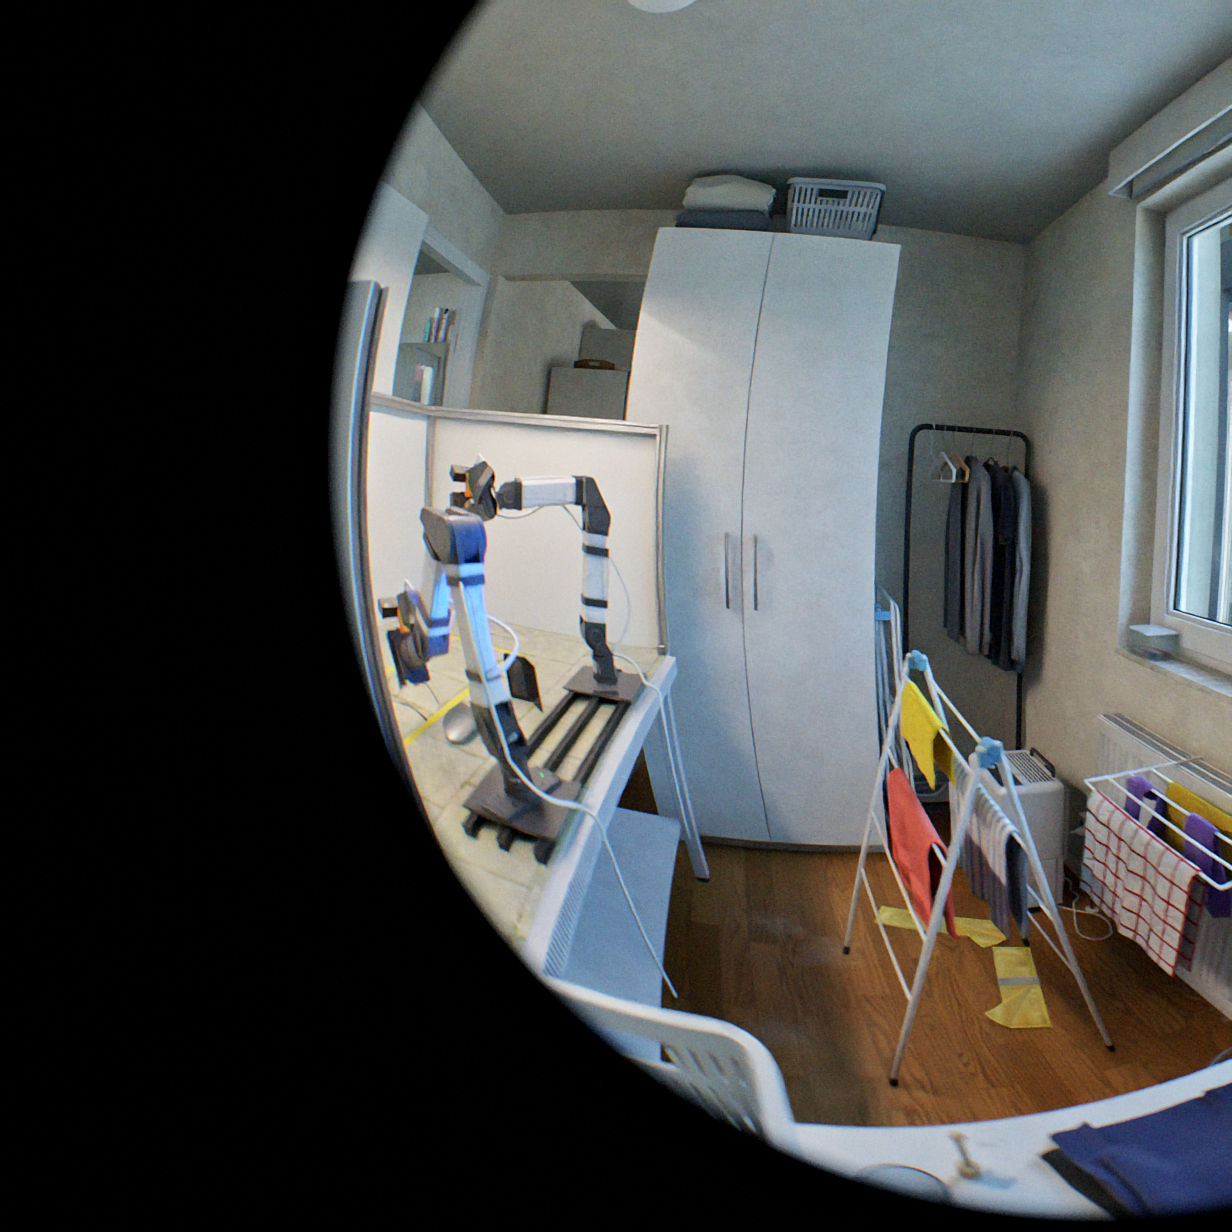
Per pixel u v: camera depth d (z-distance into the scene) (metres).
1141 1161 0.240
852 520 1.962
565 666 1.135
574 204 1.882
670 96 1.354
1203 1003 1.216
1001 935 1.544
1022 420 2.718
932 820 2.310
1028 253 2.829
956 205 2.417
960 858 1.321
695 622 1.718
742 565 1.801
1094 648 2.006
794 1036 0.844
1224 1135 0.276
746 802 1.725
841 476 1.952
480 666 0.440
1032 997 1.235
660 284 1.689
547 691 0.947
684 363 1.733
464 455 1.206
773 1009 0.925
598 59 1.035
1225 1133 0.279
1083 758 2.020
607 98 1.242
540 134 1.269
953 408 2.712
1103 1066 0.945
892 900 1.657
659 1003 0.606
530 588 1.320
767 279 1.853
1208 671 1.605
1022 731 2.527
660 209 2.146
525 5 0.645
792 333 1.892
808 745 1.848
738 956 1.105
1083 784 2.006
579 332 3.219
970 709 2.687
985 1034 1.045
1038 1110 0.755
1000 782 1.751
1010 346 2.823
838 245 1.955
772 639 1.828
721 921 1.245
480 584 0.533
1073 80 1.550
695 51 1.174
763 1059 0.202
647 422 1.674
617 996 0.545
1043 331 2.579
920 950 1.400
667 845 1.280
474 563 0.539
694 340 1.748
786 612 1.855
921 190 2.266
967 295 2.747
